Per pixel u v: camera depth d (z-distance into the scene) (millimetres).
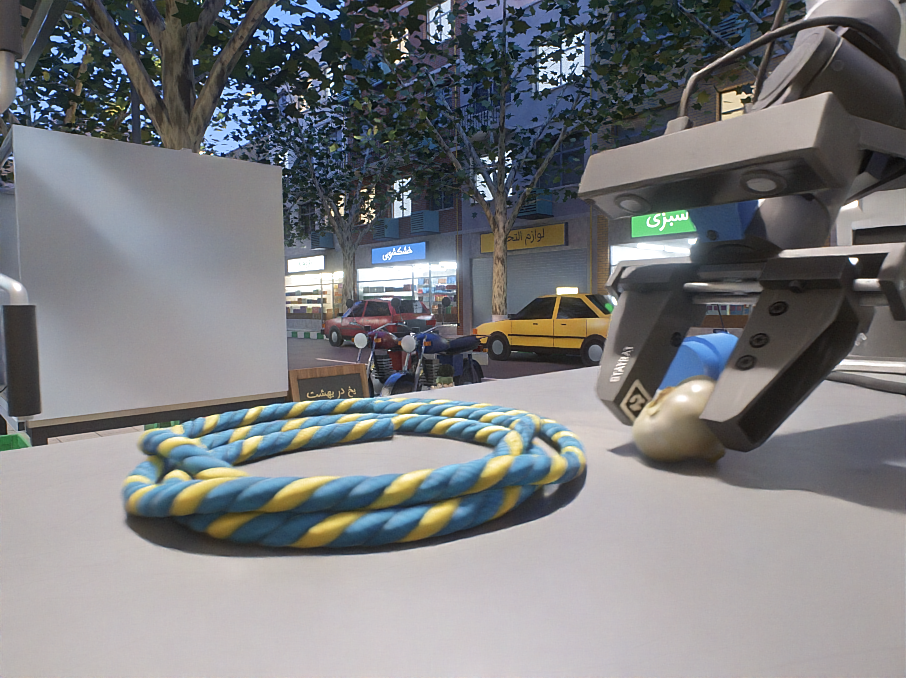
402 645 133
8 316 577
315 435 314
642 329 310
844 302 251
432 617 144
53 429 2248
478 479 200
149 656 130
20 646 134
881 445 307
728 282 297
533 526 202
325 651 131
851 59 316
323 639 136
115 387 2371
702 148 262
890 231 622
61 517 217
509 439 256
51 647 134
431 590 158
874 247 247
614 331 324
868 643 131
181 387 2543
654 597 153
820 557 175
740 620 141
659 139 286
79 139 2262
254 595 157
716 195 271
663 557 176
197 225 2567
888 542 185
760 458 285
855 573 164
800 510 214
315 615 146
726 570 167
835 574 164
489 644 133
